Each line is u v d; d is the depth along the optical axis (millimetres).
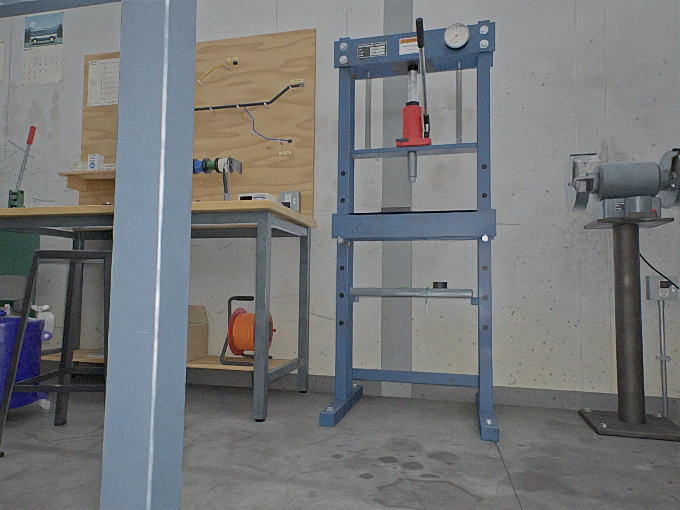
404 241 2397
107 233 2780
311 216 2515
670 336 2097
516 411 2124
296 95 2582
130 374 377
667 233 2126
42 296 2918
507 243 2285
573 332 2190
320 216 2522
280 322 2537
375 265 2433
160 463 379
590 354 2167
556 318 2211
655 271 2127
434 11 2447
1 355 1859
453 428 1853
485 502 1222
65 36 3004
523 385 2226
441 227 1997
